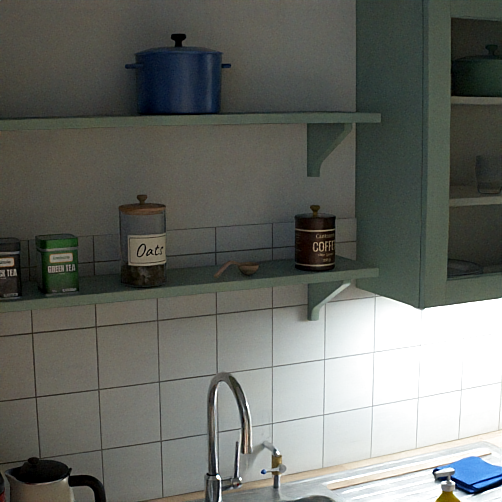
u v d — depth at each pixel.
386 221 2.329
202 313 2.304
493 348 2.716
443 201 2.195
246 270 2.153
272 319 2.389
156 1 2.156
